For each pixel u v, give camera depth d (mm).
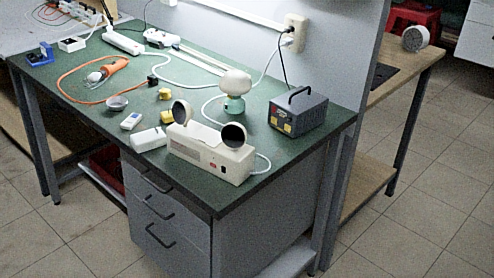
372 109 2992
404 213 2193
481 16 2876
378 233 2085
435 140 2700
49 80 1637
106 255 1973
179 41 1908
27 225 2121
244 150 1145
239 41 1726
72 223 2131
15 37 1963
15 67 1751
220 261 1231
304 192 1551
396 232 2091
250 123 1404
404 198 2281
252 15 1613
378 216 2175
